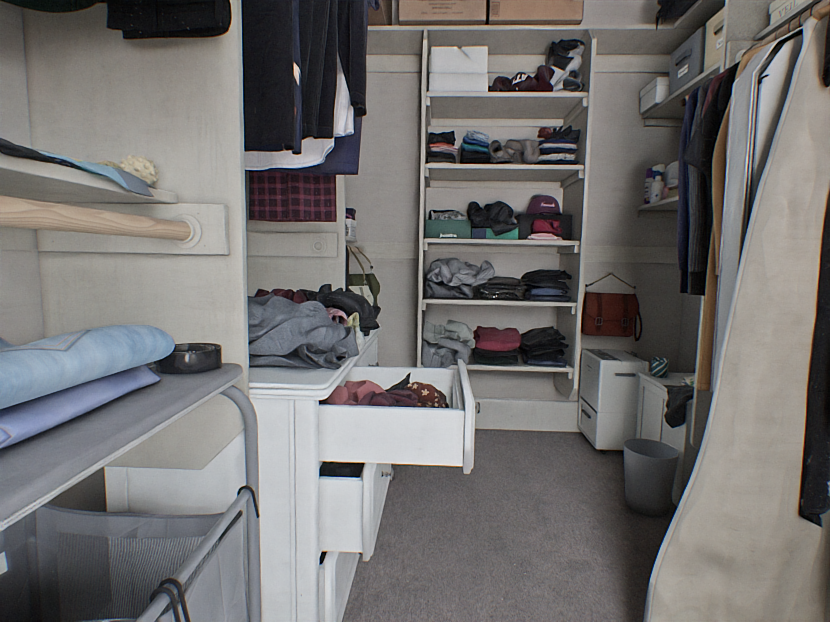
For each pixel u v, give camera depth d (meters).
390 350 2.695
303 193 1.367
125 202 0.811
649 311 2.605
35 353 0.463
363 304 1.297
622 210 2.555
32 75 0.819
